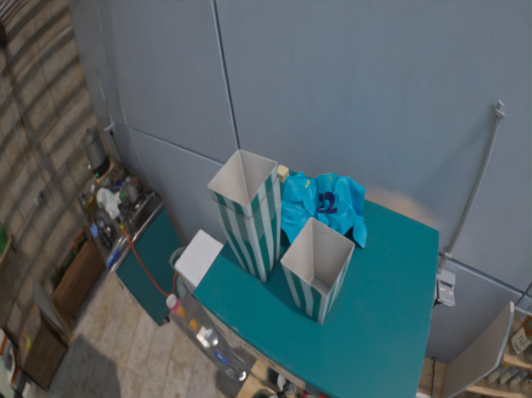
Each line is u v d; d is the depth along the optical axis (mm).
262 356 431
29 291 1360
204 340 1267
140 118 1339
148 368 1667
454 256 598
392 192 641
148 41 877
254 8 563
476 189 432
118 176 1883
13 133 989
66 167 1865
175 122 1103
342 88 568
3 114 771
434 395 726
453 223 551
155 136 1363
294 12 517
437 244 485
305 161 776
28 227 1372
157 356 1747
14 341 937
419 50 399
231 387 1595
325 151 709
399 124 525
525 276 406
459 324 716
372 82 512
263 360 455
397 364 350
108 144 2327
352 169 686
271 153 845
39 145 1418
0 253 840
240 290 493
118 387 1501
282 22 550
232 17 613
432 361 830
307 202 584
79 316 1939
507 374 427
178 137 1162
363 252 511
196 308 1401
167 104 1060
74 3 1135
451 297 566
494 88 310
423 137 500
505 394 423
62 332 1598
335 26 485
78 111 1871
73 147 1915
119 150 2078
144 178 1929
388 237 524
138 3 765
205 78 819
